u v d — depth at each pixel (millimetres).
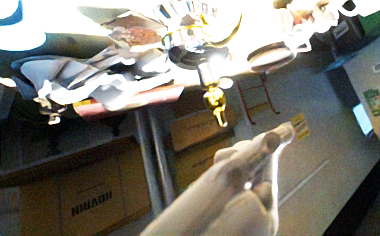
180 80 754
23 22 256
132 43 383
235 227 93
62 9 309
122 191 1477
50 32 336
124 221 1427
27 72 331
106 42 412
